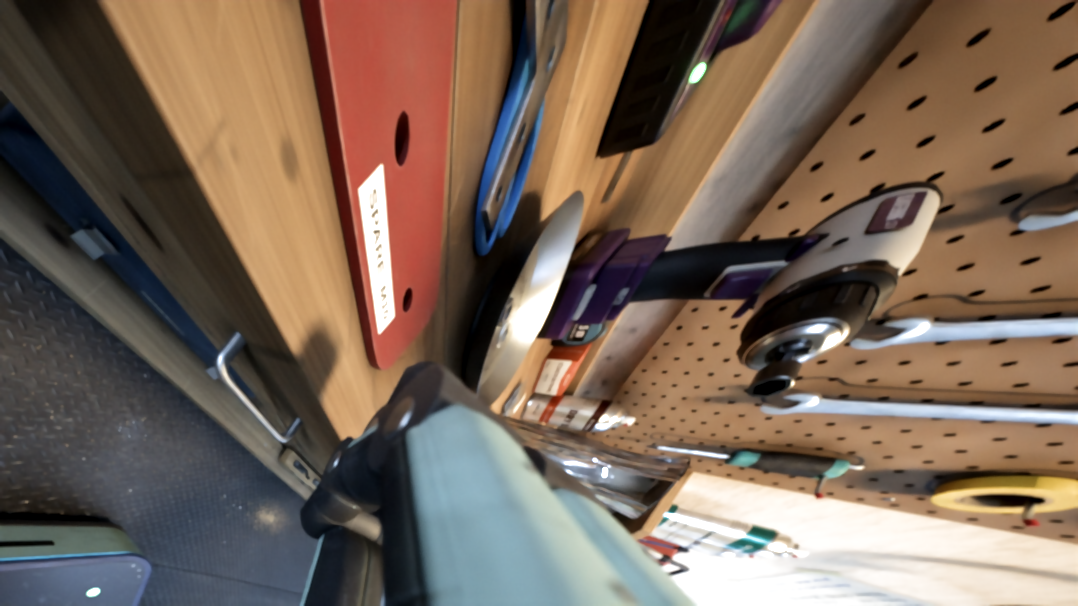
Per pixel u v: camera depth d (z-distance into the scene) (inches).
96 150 6.48
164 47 3.07
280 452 38.73
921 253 14.75
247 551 55.80
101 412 30.60
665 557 31.87
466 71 5.69
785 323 10.01
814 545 28.48
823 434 20.69
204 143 3.43
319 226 4.66
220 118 3.46
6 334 25.11
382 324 6.20
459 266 8.06
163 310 21.61
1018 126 12.58
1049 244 13.86
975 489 19.37
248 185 3.82
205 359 25.77
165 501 39.18
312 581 3.58
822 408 18.99
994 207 13.63
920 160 13.41
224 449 41.94
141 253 8.81
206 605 54.44
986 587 25.57
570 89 8.49
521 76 6.44
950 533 23.51
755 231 15.72
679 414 23.19
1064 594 23.99
